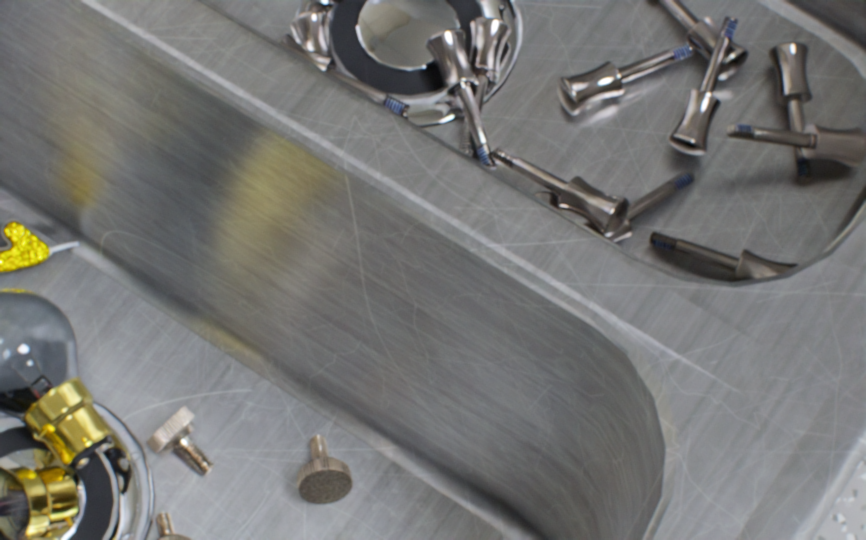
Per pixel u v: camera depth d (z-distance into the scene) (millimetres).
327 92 635
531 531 753
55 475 744
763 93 833
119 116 692
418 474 767
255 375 783
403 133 629
